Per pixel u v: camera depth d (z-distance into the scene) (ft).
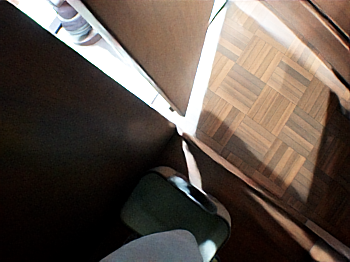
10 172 0.791
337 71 3.113
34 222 1.145
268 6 3.259
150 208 2.815
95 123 1.157
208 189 2.789
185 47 1.946
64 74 0.775
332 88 3.122
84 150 1.214
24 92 0.662
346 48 2.506
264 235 2.701
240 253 2.717
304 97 3.157
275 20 3.241
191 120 3.290
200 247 2.647
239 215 2.741
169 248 0.681
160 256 0.593
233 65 3.270
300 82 3.171
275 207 2.705
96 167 1.475
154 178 2.793
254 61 3.245
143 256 0.521
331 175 3.072
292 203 3.109
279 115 3.181
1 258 1.014
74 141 1.080
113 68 3.368
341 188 3.048
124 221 2.178
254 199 2.733
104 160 1.524
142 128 1.805
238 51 3.272
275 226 2.694
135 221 2.391
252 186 2.648
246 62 3.255
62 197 1.286
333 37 2.561
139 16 0.997
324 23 2.529
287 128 3.163
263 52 3.238
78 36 3.290
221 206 2.437
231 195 2.761
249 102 3.227
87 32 3.247
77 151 1.156
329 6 2.240
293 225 2.673
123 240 2.855
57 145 0.976
